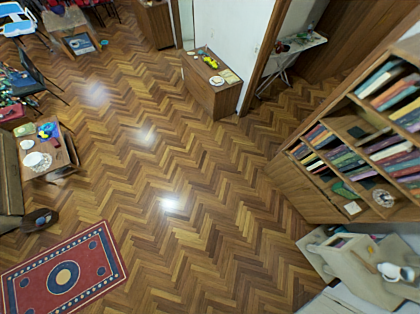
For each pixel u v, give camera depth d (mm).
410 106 823
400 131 880
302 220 2113
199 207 2179
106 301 1743
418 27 860
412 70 930
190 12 3354
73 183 2317
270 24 1534
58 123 2277
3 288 1783
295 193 1953
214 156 2518
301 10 2308
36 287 1788
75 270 1859
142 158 2497
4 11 3177
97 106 2956
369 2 2068
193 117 2855
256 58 1895
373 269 1265
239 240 2007
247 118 2851
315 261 1884
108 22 4225
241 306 1730
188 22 3495
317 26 2663
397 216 1147
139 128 2745
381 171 1057
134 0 3216
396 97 847
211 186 2307
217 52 2487
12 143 2490
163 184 2317
